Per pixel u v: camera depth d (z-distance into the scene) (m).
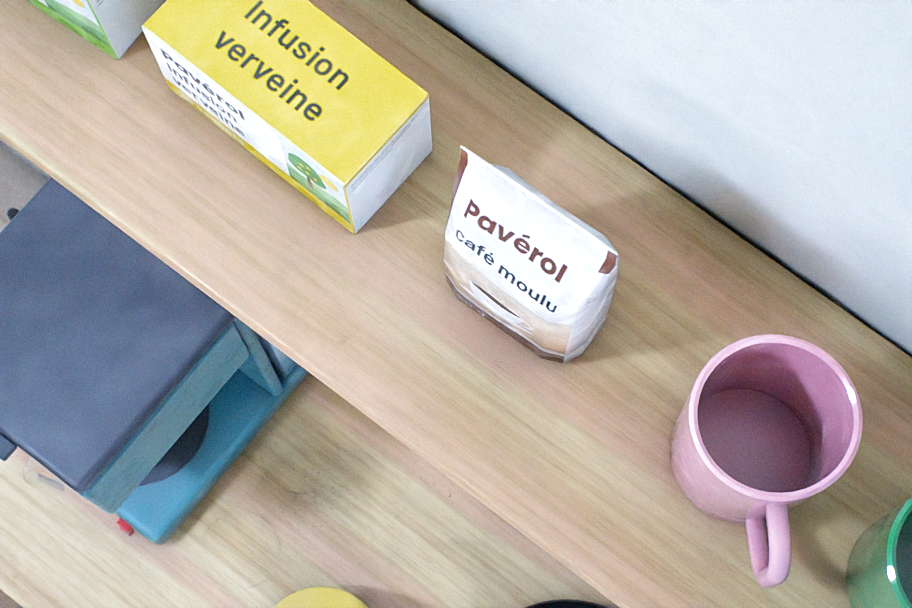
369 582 1.421
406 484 1.444
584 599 1.418
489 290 0.766
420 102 0.779
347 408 1.461
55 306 1.154
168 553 1.427
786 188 0.762
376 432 1.456
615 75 0.783
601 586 0.795
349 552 1.428
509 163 0.851
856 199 0.723
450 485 1.444
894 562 0.705
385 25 0.871
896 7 0.574
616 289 0.833
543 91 0.863
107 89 0.860
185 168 0.849
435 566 1.425
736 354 0.738
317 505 1.439
